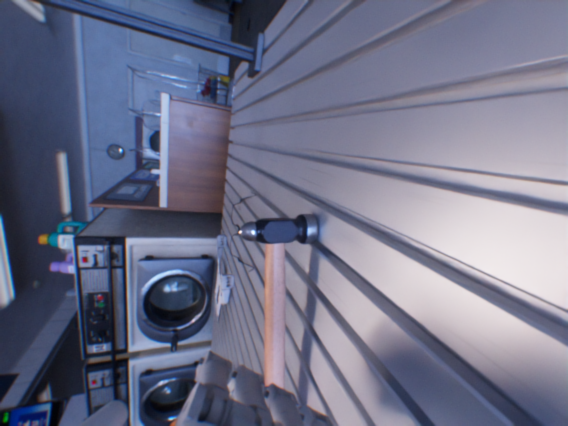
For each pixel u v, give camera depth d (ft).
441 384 0.376
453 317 0.364
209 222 4.975
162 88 18.309
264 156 1.294
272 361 0.743
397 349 0.455
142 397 4.579
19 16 10.630
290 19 1.035
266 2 9.928
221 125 3.770
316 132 0.778
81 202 17.824
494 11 0.331
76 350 18.882
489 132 0.330
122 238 3.680
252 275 1.415
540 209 0.281
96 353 4.081
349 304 0.590
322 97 0.752
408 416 0.427
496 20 0.328
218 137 3.808
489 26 0.336
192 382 4.858
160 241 3.891
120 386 4.444
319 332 0.711
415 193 0.433
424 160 0.419
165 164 3.668
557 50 0.272
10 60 10.220
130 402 4.606
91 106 17.013
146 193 4.407
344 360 0.598
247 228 0.684
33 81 11.773
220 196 4.100
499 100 0.321
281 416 0.363
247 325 1.489
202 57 18.338
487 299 0.326
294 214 0.908
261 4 10.656
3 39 9.791
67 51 14.849
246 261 1.563
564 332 0.272
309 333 0.769
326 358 0.680
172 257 4.080
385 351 0.481
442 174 0.429
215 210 4.143
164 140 3.567
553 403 0.264
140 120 18.123
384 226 0.501
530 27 0.295
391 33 0.516
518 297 0.325
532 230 0.285
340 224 0.637
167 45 17.403
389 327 0.474
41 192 12.836
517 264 0.297
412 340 0.426
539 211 0.280
